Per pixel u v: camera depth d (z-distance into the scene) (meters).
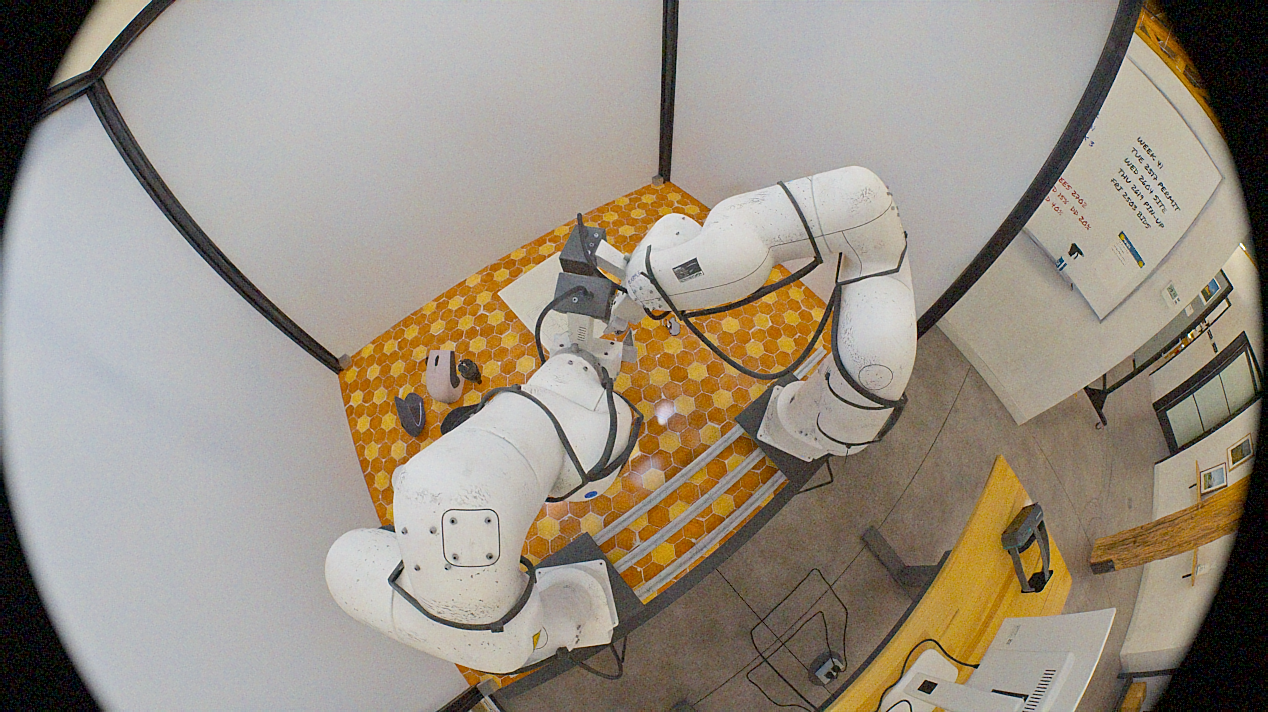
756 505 0.613
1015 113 0.233
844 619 1.074
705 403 0.740
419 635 0.146
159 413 0.177
